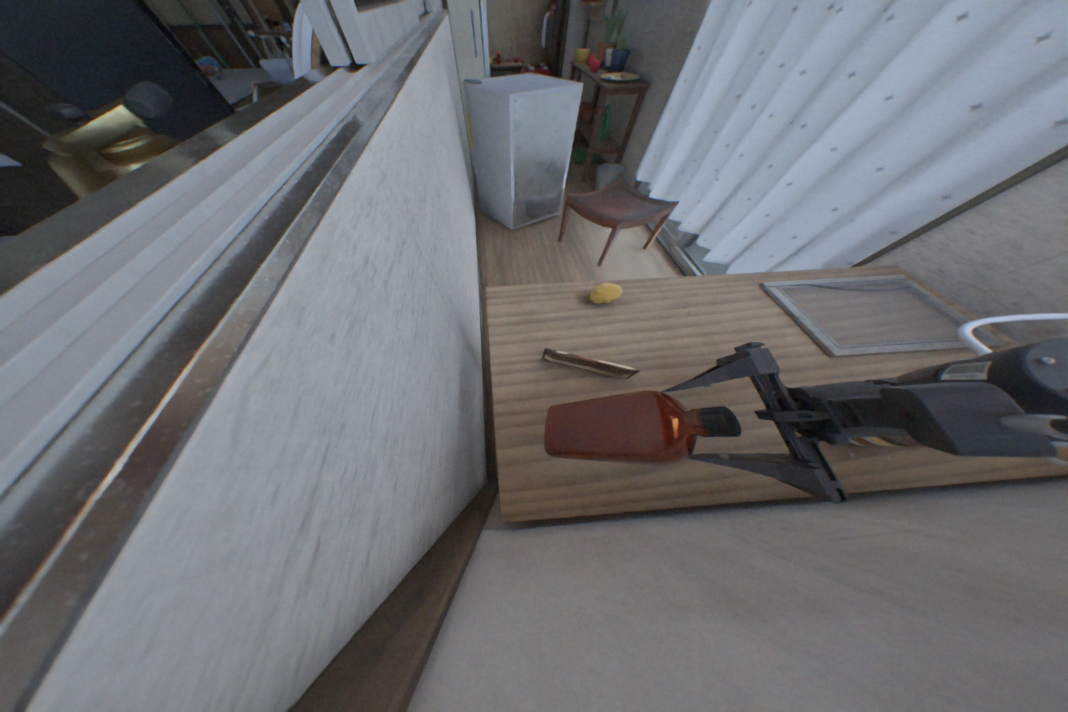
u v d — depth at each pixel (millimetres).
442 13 1257
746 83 1117
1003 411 121
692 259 1683
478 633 172
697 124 1374
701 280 698
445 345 514
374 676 132
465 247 1072
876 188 797
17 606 59
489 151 1571
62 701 63
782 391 213
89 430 82
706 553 263
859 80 789
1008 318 237
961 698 111
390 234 299
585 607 191
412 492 280
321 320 169
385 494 224
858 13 764
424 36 702
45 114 359
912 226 720
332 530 158
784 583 202
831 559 233
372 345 230
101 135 256
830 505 388
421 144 500
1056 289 559
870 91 728
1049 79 512
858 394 194
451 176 882
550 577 239
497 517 463
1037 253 574
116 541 74
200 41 2561
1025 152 554
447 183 775
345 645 158
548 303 653
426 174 514
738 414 482
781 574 215
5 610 58
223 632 97
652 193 1765
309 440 148
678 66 1523
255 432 118
